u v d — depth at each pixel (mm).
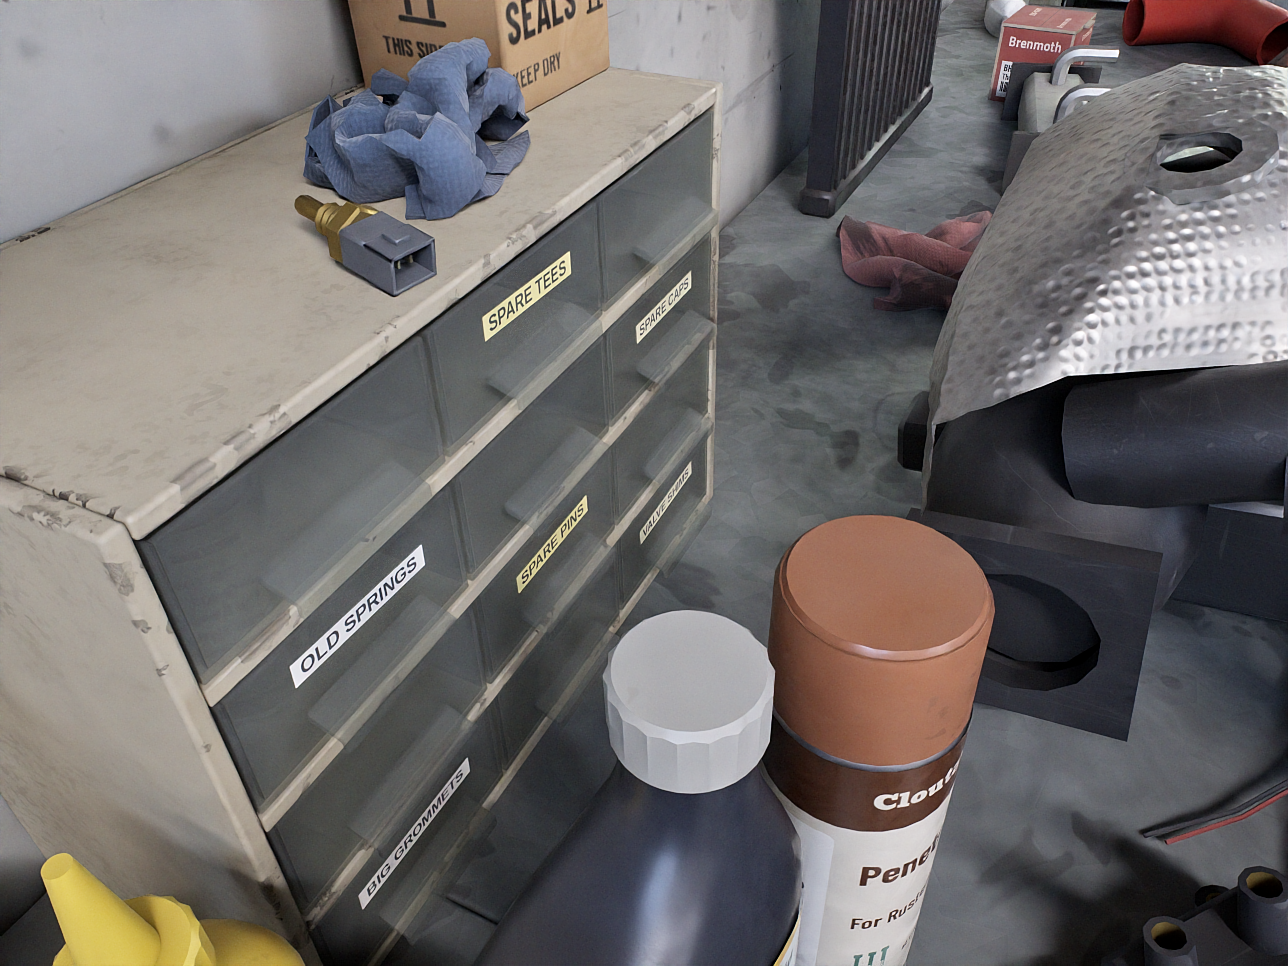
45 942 431
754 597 575
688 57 813
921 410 536
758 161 1016
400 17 446
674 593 579
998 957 415
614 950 239
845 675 278
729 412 718
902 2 981
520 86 445
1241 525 516
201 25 413
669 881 241
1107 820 462
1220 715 506
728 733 218
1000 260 415
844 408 718
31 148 366
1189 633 548
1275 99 407
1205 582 543
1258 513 508
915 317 814
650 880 242
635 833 244
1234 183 376
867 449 680
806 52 1055
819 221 957
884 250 877
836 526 312
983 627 282
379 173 365
